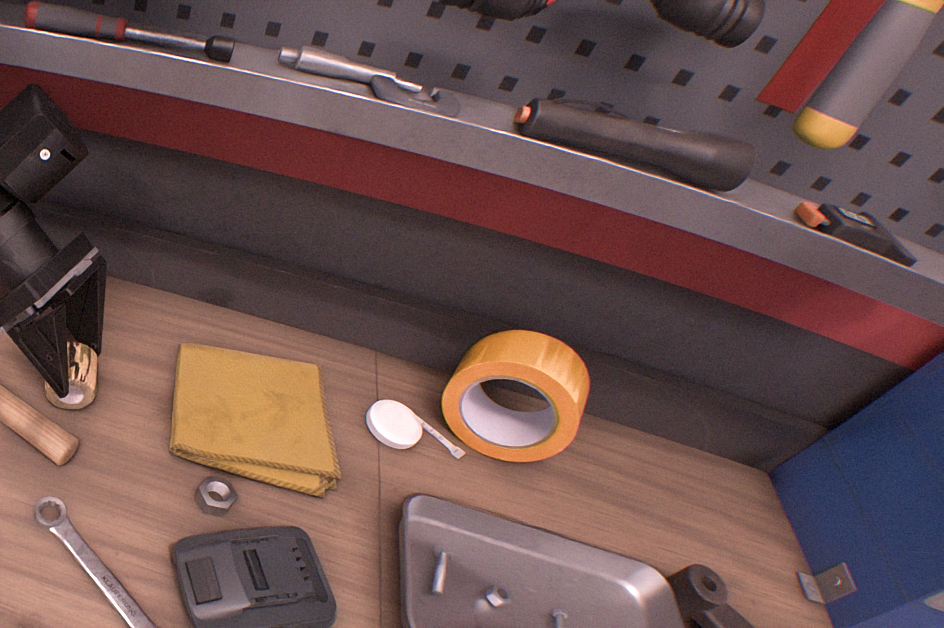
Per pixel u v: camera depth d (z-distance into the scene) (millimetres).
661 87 372
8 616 433
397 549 482
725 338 503
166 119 566
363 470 533
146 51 395
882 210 353
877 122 321
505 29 389
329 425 551
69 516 490
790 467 523
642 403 557
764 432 521
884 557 406
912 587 377
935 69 286
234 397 570
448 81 428
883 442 432
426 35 412
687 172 351
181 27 471
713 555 484
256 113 399
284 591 411
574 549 451
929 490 382
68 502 498
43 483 509
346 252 598
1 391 542
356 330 628
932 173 322
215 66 386
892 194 343
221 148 568
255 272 622
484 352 518
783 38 319
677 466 551
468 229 534
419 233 555
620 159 378
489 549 469
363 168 531
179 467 526
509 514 508
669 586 422
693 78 360
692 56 351
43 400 570
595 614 433
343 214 570
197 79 396
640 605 437
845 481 460
